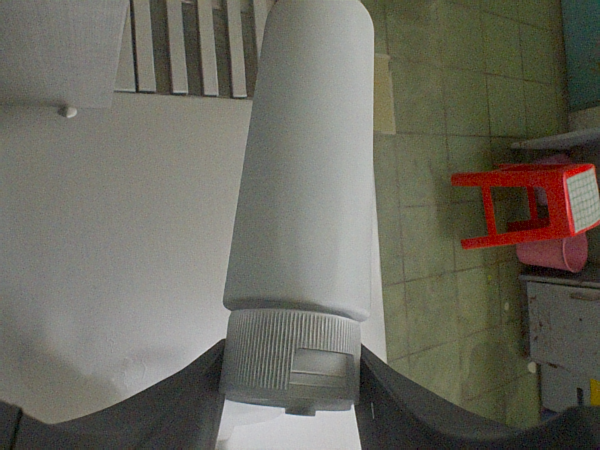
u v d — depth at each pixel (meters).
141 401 0.084
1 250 0.272
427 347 1.640
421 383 1.624
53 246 0.287
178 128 0.330
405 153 1.588
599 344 1.608
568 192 1.364
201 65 0.341
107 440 0.055
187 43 0.390
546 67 2.068
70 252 0.292
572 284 1.705
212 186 0.343
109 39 0.190
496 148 1.860
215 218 0.344
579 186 1.396
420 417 0.076
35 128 0.282
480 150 1.805
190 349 0.333
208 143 0.342
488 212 1.604
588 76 2.048
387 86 1.545
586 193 1.419
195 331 0.336
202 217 0.339
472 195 1.776
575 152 1.997
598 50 1.993
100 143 0.302
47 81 0.236
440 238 1.678
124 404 0.082
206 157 0.341
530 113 1.993
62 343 0.289
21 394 0.276
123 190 0.310
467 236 1.758
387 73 1.546
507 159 1.899
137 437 0.066
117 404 0.082
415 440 0.075
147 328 0.317
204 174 0.340
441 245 1.681
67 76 0.232
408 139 1.596
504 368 1.883
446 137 1.704
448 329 1.699
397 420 0.086
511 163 1.913
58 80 0.237
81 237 0.296
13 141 0.275
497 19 1.877
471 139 1.776
